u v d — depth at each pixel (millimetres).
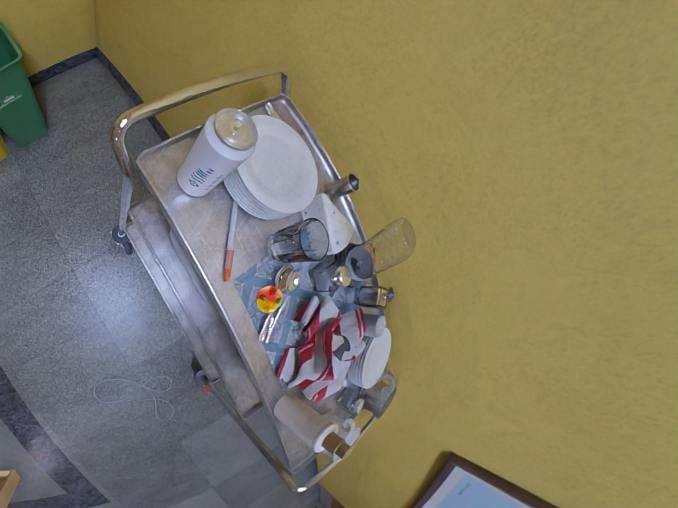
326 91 348
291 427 297
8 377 1201
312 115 430
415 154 191
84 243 1266
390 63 127
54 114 1328
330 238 326
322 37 253
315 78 353
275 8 295
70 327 1230
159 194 377
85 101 1337
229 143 235
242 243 390
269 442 1168
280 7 281
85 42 1195
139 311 1241
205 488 1136
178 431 1183
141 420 1189
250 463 1153
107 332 1230
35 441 1166
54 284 1247
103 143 1313
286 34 333
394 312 376
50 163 1301
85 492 1132
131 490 1138
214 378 990
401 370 332
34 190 1287
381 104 224
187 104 903
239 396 675
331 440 202
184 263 609
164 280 1025
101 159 1305
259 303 372
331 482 774
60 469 1149
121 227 874
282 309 363
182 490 1137
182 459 1163
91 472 1151
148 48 862
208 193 396
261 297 371
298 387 368
